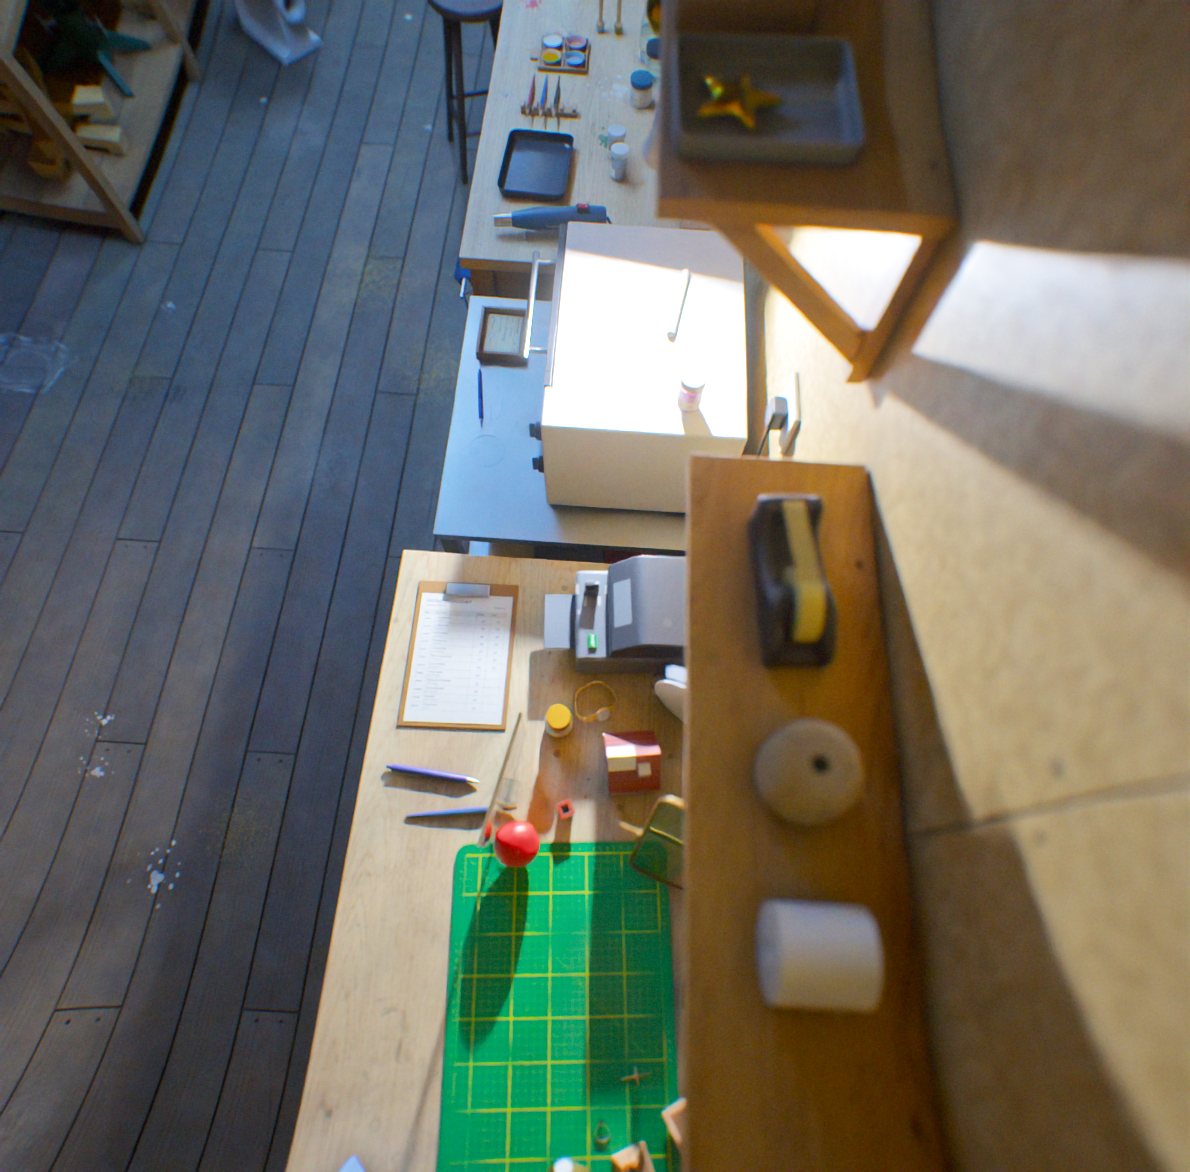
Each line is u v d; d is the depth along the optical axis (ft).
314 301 8.481
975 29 1.923
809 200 1.882
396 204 9.134
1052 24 1.609
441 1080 3.045
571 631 3.682
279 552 7.217
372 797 3.483
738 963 1.834
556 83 5.785
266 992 5.727
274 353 8.171
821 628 2.066
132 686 6.652
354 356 8.188
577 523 4.467
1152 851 1.136
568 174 5.379
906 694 2.032
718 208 1.885
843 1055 1.762
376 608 7.020
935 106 2.041
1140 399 1.215
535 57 5.874
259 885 6.032
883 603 2.230
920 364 2.079
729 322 4.016
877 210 1.876
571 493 4.307
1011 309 1.620
